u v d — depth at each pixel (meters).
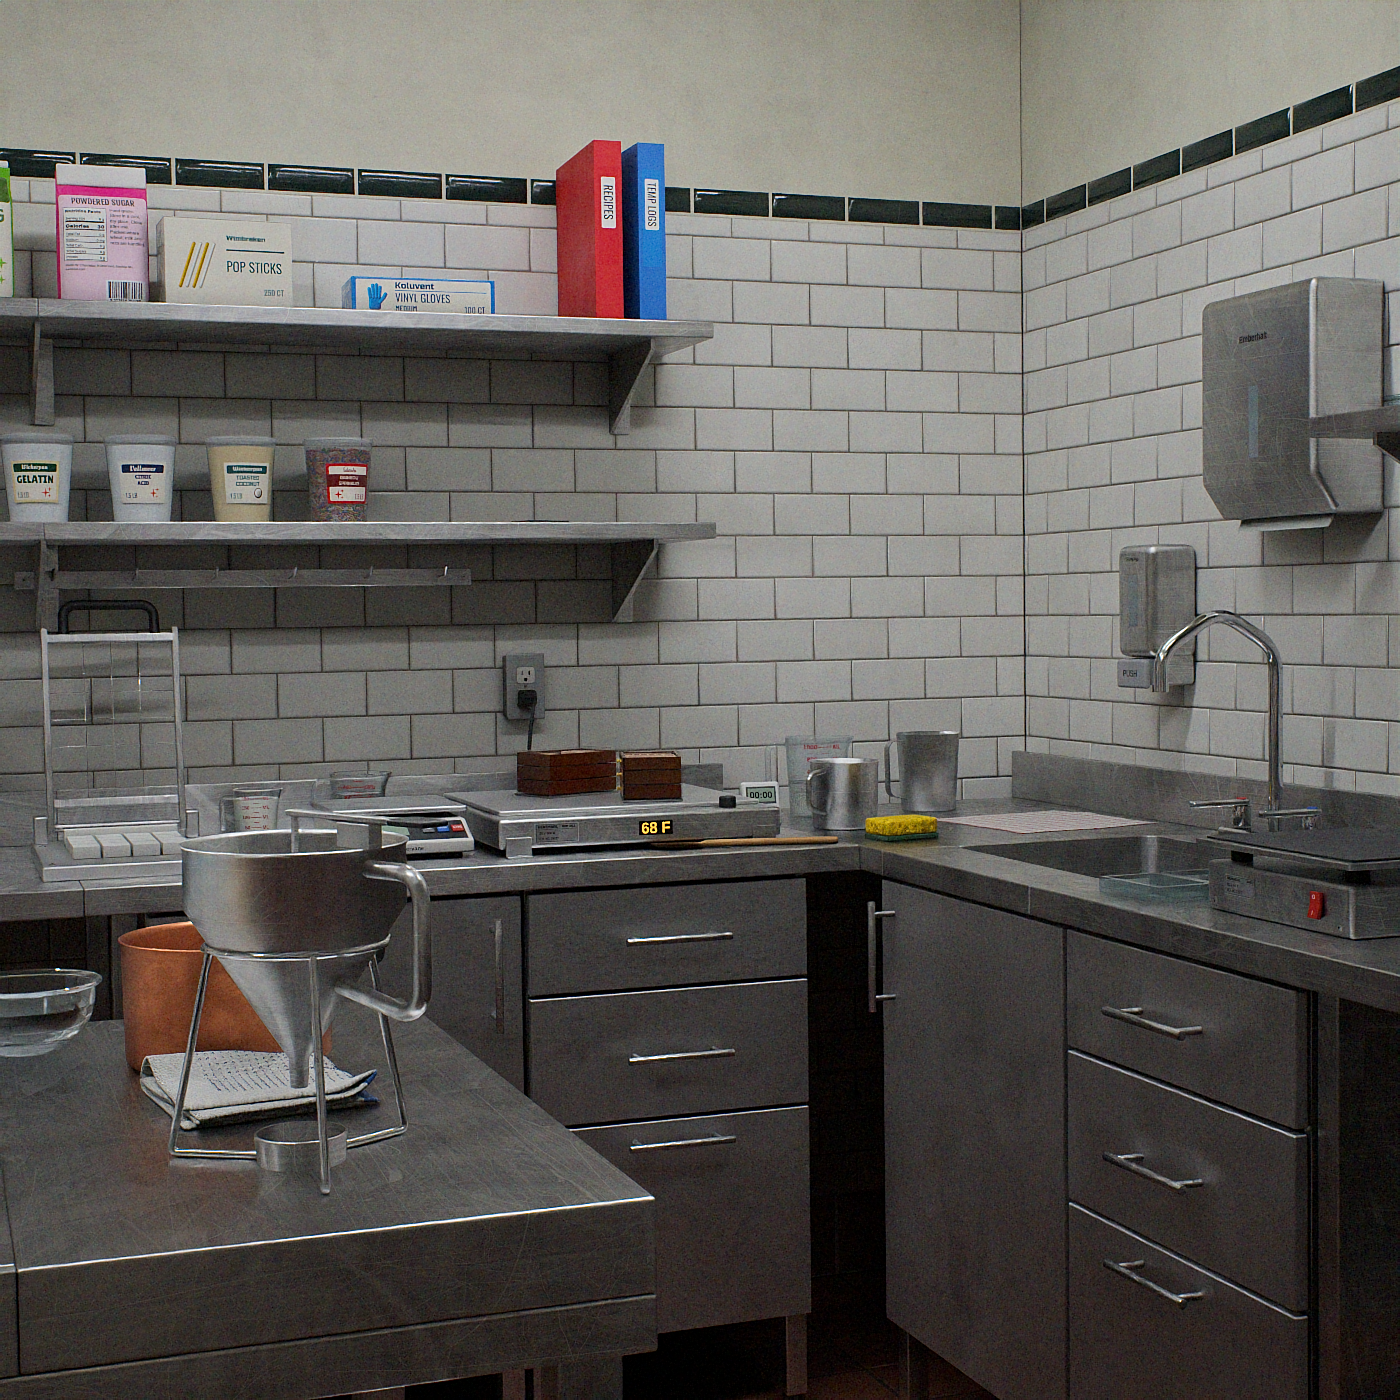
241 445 3.618
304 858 1.371
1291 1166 2.308
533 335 3.545
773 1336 3.714
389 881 1.414
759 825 3.349
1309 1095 2.307
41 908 2.905
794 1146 3.316
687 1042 3.249
